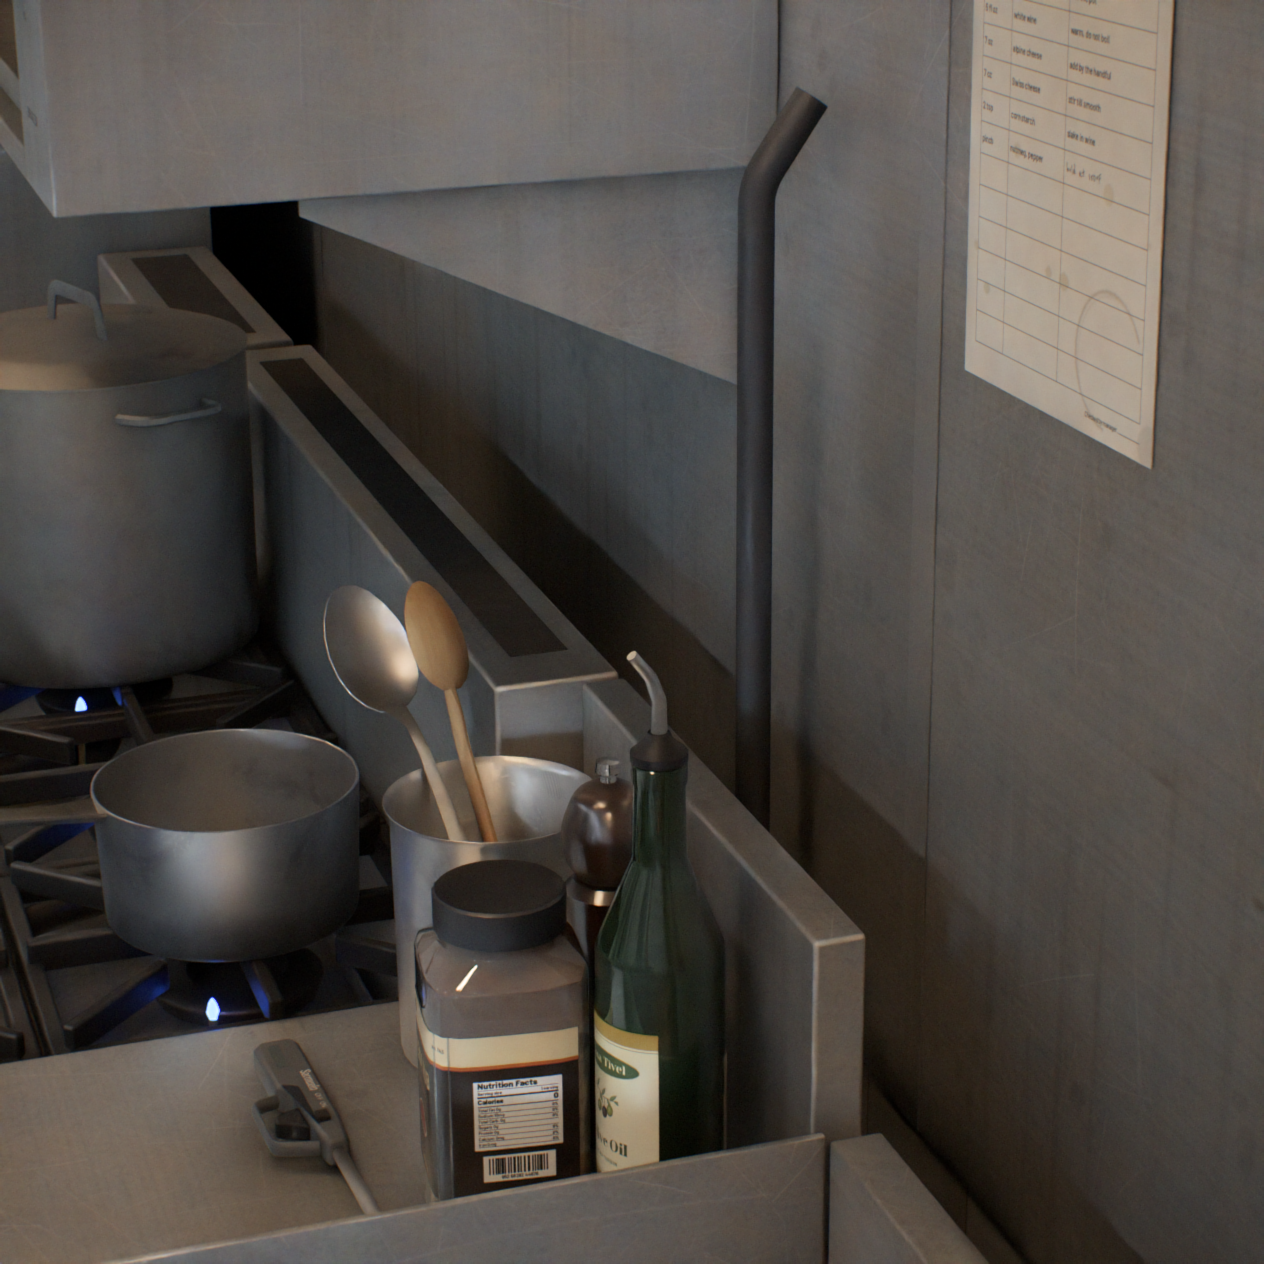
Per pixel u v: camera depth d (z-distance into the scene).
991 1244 1.766
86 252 3.119
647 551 2.212
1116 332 1.443
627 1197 1.524
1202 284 1.360
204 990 2.032
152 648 2.458
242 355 2.487
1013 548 1.591
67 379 2.373
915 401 1.690
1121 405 1.447
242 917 1.957
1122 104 1.410
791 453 1.896
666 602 2.182
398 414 2.937
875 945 1.857
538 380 2.440
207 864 1.940
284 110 1.743
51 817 1.950
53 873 2.113
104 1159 1.731
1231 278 1.334
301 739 2.091
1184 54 1.350
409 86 1.762
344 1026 1.886
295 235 3.317
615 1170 1.520
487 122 1.785
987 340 1.587
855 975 1.547
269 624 2.629
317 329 3.263
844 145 1.750
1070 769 1.555
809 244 1.823
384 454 2.380
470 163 1.790
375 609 1.890
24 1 1.731
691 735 2.163
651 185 1.886
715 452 2.037
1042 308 1.518
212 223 3.813
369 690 1.872
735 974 1.663
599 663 1.924
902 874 1.800
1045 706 1.576
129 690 2.459
